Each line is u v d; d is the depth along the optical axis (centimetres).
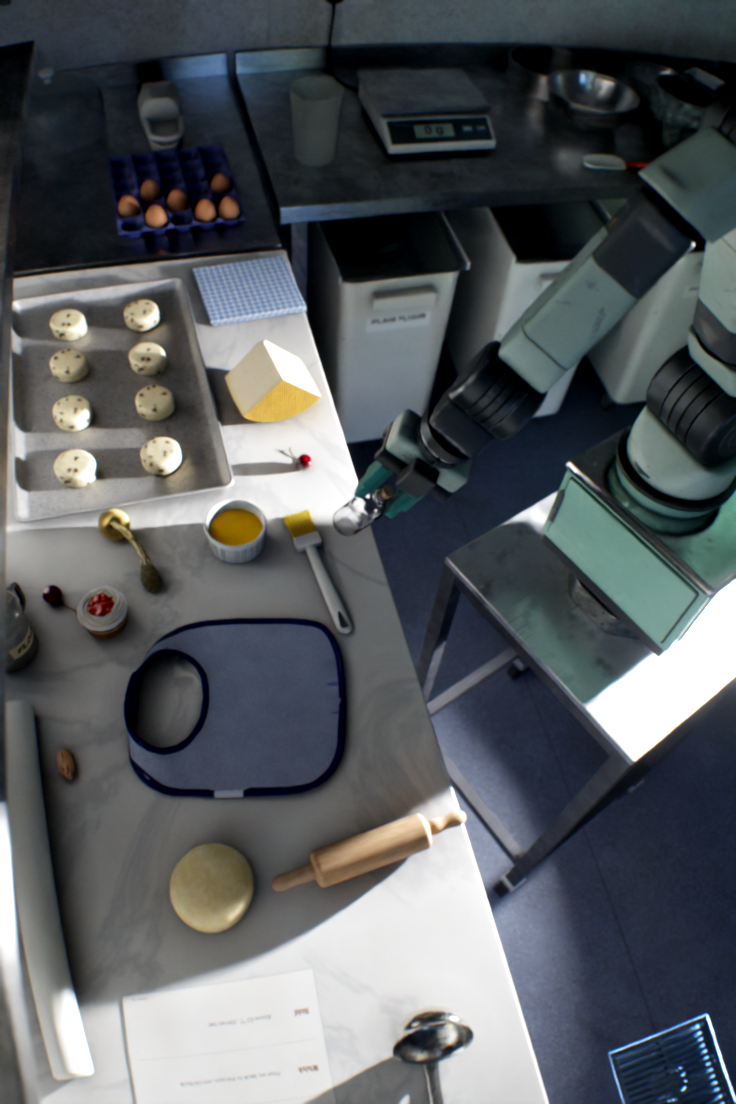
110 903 89.0
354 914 90.0
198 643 108.5
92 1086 76.6
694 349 89.9
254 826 95.2
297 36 206.3
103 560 116.0
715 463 96.7
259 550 117.4
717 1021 160.1
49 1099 75.1
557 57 221.0
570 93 205.6
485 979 86.5
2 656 56.6
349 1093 78.6
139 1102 76.1
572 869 180.9
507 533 130.7
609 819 188.2
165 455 124.4
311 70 212.1
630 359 242.6
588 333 71.4
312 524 121.1
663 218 64.9
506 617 121.2
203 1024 82.0
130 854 92.4
